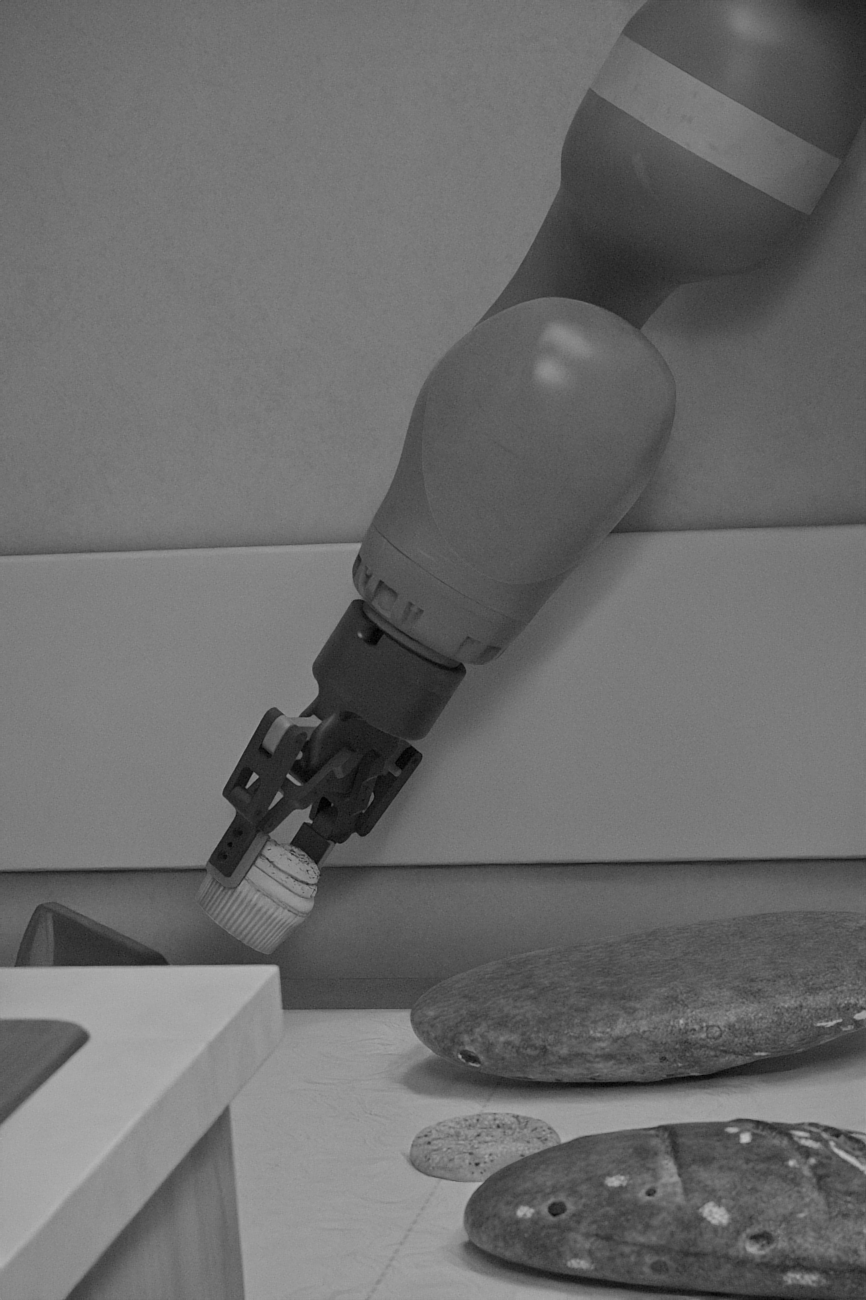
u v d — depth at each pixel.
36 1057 1.160
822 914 1.806
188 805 2.044
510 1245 1.474
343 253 1.973
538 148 1.937
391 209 1.962
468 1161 1.617
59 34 1.984
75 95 1.989
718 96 1.694
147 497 2.025
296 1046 1.868
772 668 1.952
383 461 1.991
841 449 1.933
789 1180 1.438
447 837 2.013
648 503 1.962
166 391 2.011
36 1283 0.993
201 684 2.028
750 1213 1.427
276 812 1.811
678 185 1.706
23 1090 1.126
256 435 2.004
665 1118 1.696
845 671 1.944
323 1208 1.595
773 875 1.987
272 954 2.063
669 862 1.999
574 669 1.977
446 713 1.999
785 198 1.723
